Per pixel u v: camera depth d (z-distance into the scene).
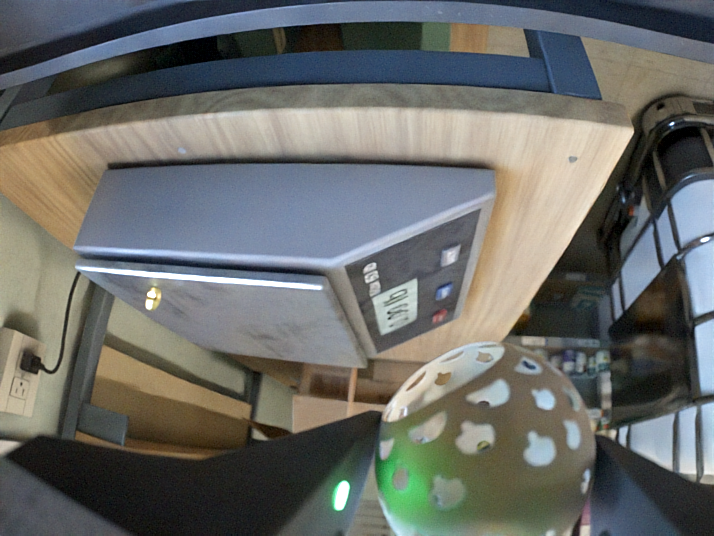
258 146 0.337
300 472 0.053
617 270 1.614
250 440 1.353
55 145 0.344
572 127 0.273
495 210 0.384
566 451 0.058
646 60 1.031
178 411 0.934
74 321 0.645
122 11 0.229
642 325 1.292
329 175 0.329
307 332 0.415
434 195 0.312
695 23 0.179
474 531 0.053
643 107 1.206
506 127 0.285
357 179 0.325
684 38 0.174
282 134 0.321
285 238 0.310
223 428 1.179
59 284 0.605
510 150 0.307
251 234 0.314
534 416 0.061
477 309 0.630
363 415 0.083
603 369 1.985
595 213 1.836
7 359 0.450
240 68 0.332
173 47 0.594
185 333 0.503
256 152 0.344
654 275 1.272
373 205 0.314
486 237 0.432
